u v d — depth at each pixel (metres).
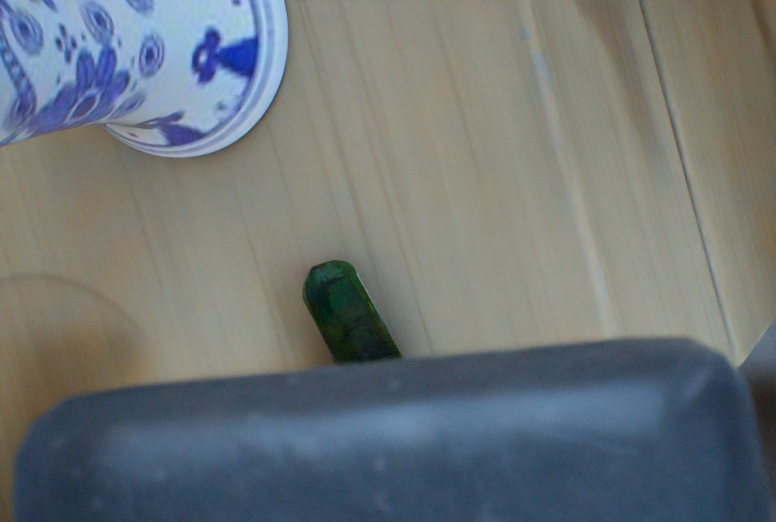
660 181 0.386
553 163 0.249
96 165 0.281
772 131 0.504
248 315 0.276
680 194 0.399
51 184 0.285
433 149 0.256
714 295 0.408
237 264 0.274
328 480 0.050
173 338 0.282
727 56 0.471
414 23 0.253
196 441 0.051
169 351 0.283
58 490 0.050
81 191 0.283
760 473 0.052
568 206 0.249
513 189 0.252
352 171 0.262
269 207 0.269
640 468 0.051
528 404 0.051
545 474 0.050
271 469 0.050
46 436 0.051
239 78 0.258
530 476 0.050
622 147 0.365
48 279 0.290
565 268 0.252
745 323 0.429
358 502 0.050
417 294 0.263
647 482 0.050
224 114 0.261
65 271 0.288
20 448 0.052
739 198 0.450
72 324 0.290
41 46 0.216
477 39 0.249
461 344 0.261
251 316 0.275
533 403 0.051
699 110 0.431
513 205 0.253
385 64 0.256
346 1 0.256
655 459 0.051
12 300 0.294
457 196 0.256
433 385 0.051
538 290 0.254
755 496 0.051
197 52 0.250
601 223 0.255
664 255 0.377
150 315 0.283
